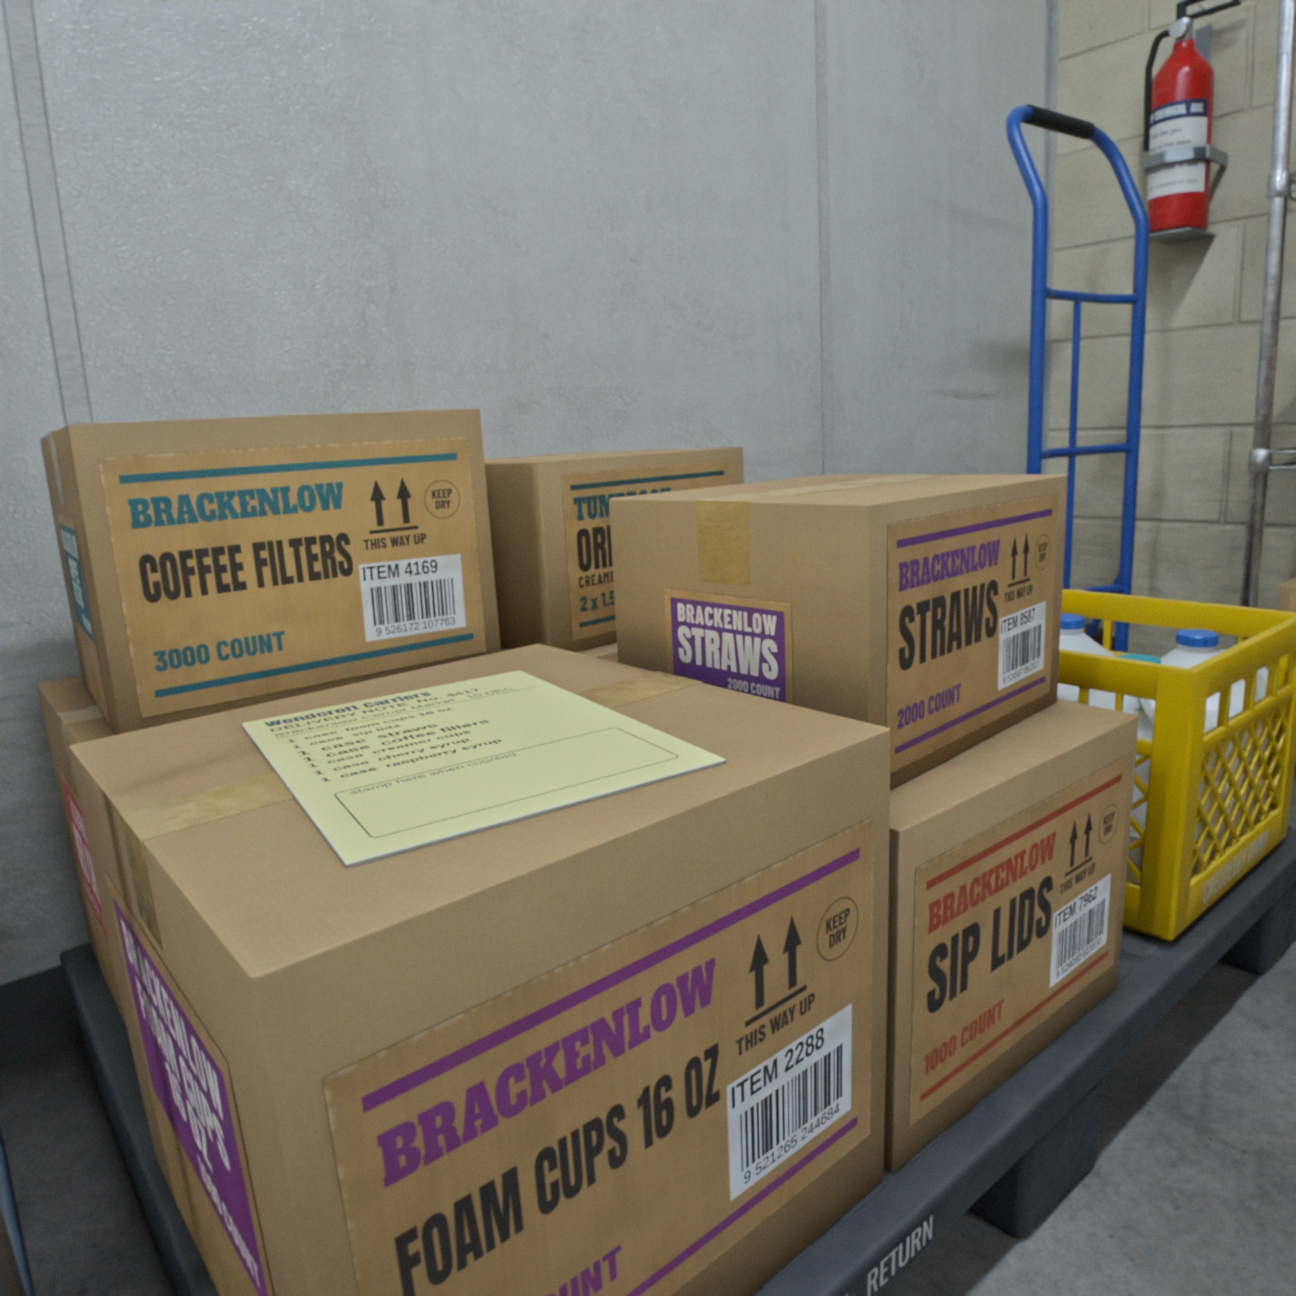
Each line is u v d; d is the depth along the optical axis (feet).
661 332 4.793
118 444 2.152
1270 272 4.623
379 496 2.540
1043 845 2.309
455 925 1.248
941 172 6.066
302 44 3.503
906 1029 2.043
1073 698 3.606
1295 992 3.386
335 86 3.604
